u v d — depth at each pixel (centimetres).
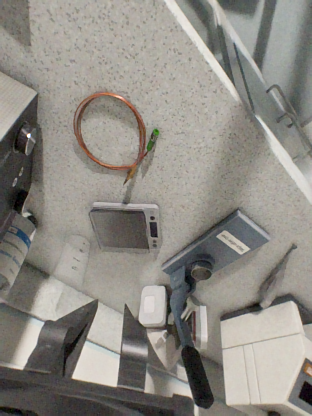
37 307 58.8
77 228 49.3
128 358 17.2
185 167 36.3
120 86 29.6
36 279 61.2
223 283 56.3
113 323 71.3
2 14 26.2
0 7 25.8
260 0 95.4
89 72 29.0
